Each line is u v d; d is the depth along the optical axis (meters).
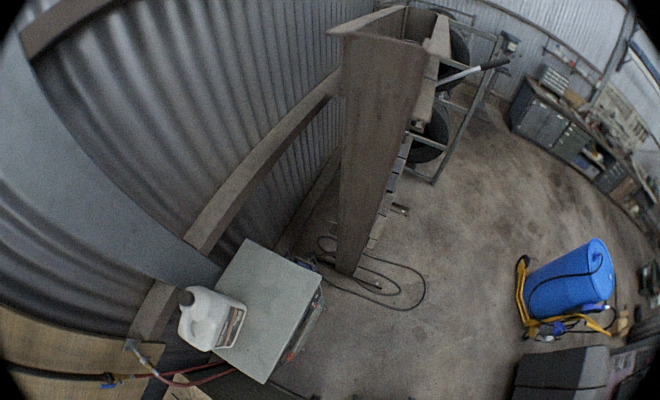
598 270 0.670
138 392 0.378
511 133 2.777
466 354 1.266
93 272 0.351
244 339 0.652
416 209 2.028
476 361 1.215
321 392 1.194
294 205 1.630
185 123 0.549
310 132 1.390
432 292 1.592
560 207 1.980
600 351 0.334
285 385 1.220
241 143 0.827
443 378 1.183
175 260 0.552
